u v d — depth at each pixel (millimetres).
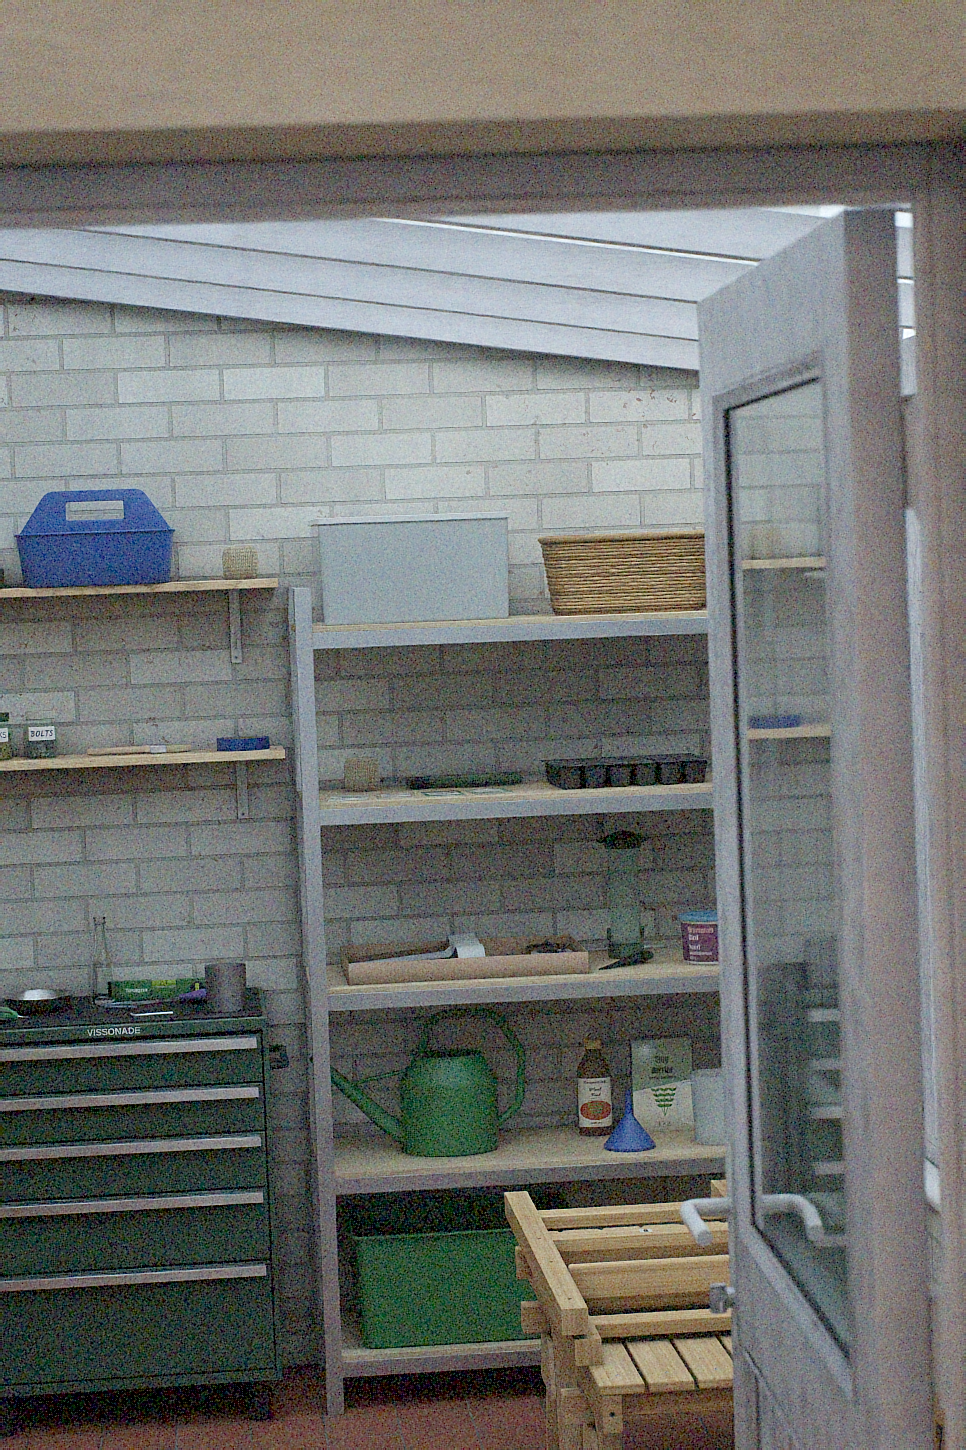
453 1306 6188
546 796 6121
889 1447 2422
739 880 3123
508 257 5029
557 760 6394
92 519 6379
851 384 2372
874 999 2401
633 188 2253
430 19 2055
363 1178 6126
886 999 2401
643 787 6182
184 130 2061
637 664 6508
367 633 6067
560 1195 6480
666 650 6513
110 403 6370
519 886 6509
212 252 5648
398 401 6428
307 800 6070
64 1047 5996
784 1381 2910
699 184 2258
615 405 6474
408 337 6382
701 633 6518
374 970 6142
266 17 2045
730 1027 3181
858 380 2372
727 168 2259
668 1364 4853
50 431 6361
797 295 2586
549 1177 6163
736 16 2076
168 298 6310
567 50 2066
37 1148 5995
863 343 2371
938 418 2286
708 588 3209
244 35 2044
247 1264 6066
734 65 2077
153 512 6265
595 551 6174
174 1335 6064
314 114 2051
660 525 6497
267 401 6401
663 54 2072
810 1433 2768
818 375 2541
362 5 2051
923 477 2289
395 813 6092
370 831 6472
